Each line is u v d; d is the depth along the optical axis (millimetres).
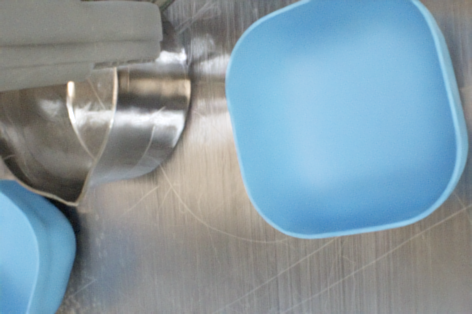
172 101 317
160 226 356
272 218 255
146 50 104
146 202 361
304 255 297
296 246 300
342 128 274
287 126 284
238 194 319
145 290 368
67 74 88
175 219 348
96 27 92
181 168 342
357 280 280
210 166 329
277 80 283
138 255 369
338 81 274
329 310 291
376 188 263
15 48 79
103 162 296
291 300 304
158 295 361
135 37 101
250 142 268
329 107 277
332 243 287
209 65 325
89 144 387
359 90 268
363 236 277
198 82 330
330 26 262
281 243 305
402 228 265
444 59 206
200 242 338
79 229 402
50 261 365
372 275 276
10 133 356
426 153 250
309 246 295
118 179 336
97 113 380
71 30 87
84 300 405
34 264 427
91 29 91
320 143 281
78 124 393
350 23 258
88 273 400
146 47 104
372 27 257
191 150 337
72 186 333
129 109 290
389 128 260
